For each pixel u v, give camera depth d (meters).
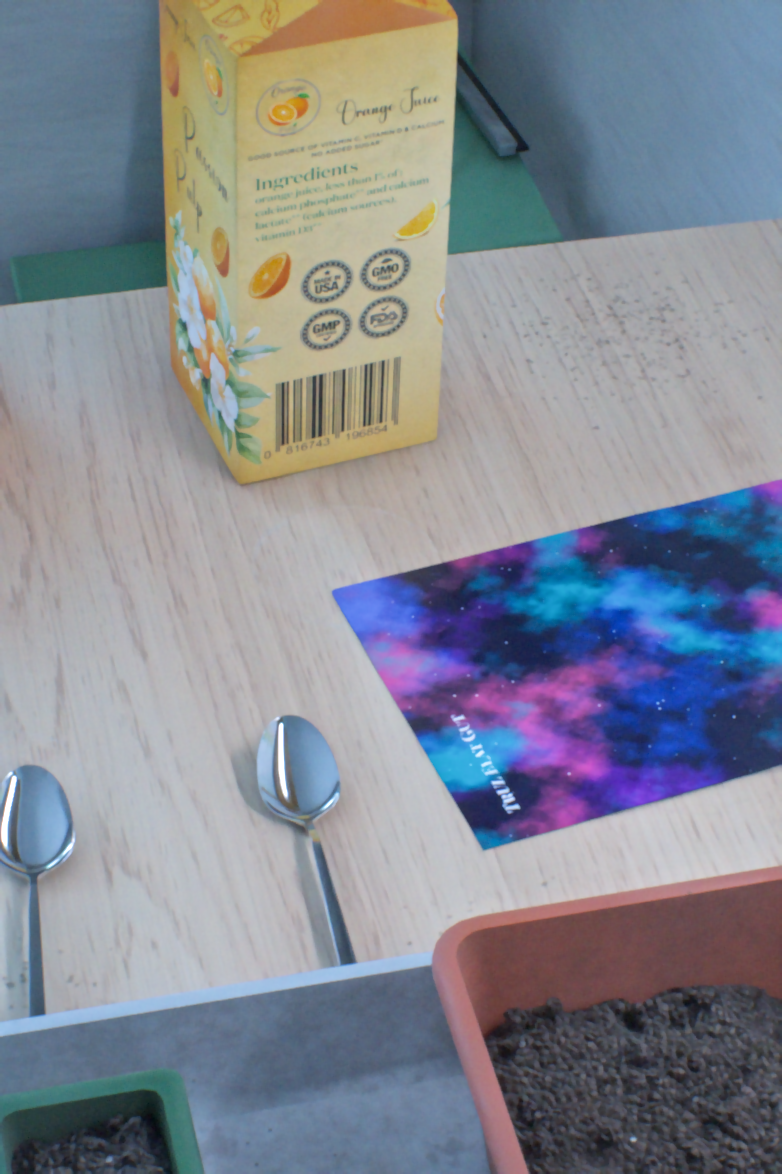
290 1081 0.800
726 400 1.090
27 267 2.075
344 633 0.971
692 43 1.570
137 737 0.925
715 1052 0.746
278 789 0.900
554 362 1.108
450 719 0.935
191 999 0.775
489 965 0.743
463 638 0.969
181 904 0.864
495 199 1.745
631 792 0.909
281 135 0.934
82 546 1.006
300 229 0.965
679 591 0.993
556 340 1.121
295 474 1.044
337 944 0.841
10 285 2.149
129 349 1.108
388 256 0.990
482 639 0.969
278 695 0.944
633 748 0.926
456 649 0.964
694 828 0.897
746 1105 0.734
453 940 0.732
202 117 0.959
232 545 1.009
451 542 1.013
